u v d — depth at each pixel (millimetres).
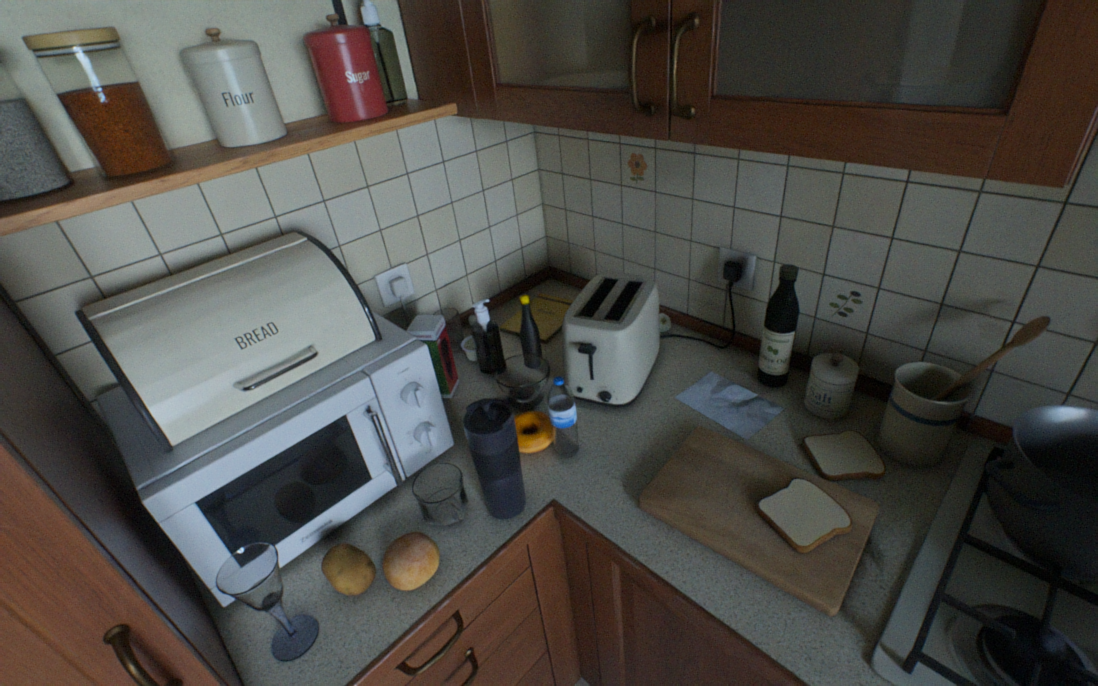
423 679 902
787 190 1024
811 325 1116
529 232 1539
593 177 1357
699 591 780
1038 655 640
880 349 1037
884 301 990
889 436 938
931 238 891
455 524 919
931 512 852
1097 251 754
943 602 728
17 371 596
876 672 668
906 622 711
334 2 1002
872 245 961
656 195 1245
